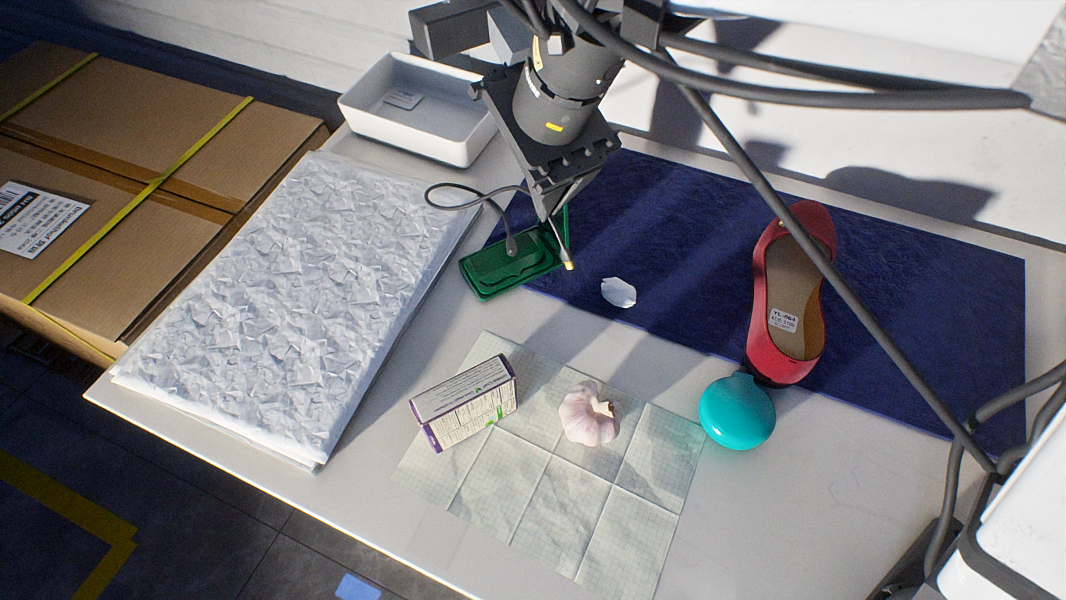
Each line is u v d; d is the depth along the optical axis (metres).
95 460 1.211
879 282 0.560
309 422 0.471
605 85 0.318
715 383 0.474
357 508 0.445
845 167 0.628
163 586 1.070
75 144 0.801
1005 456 0.271
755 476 0.456
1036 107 0.141
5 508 1.156
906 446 0.469
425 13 0.362
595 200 0.628
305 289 0.550
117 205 0.734
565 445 0.472
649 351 0.523
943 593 0.284
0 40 1.236
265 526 1.130
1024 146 0.531
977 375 0.501
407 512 0.443
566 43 0.279
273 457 0.469
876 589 0.404
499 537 0.431
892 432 0.476
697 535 0.431
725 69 0.594
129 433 1.246
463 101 0.729
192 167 0.772
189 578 1.078
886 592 0.395
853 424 0.480
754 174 0.242
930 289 0.555
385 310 0.535
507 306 0.553
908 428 0.478
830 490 0.449
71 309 0.639
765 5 0.192
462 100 0.729
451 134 0.696
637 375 0.509
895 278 0.563
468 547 0.427
